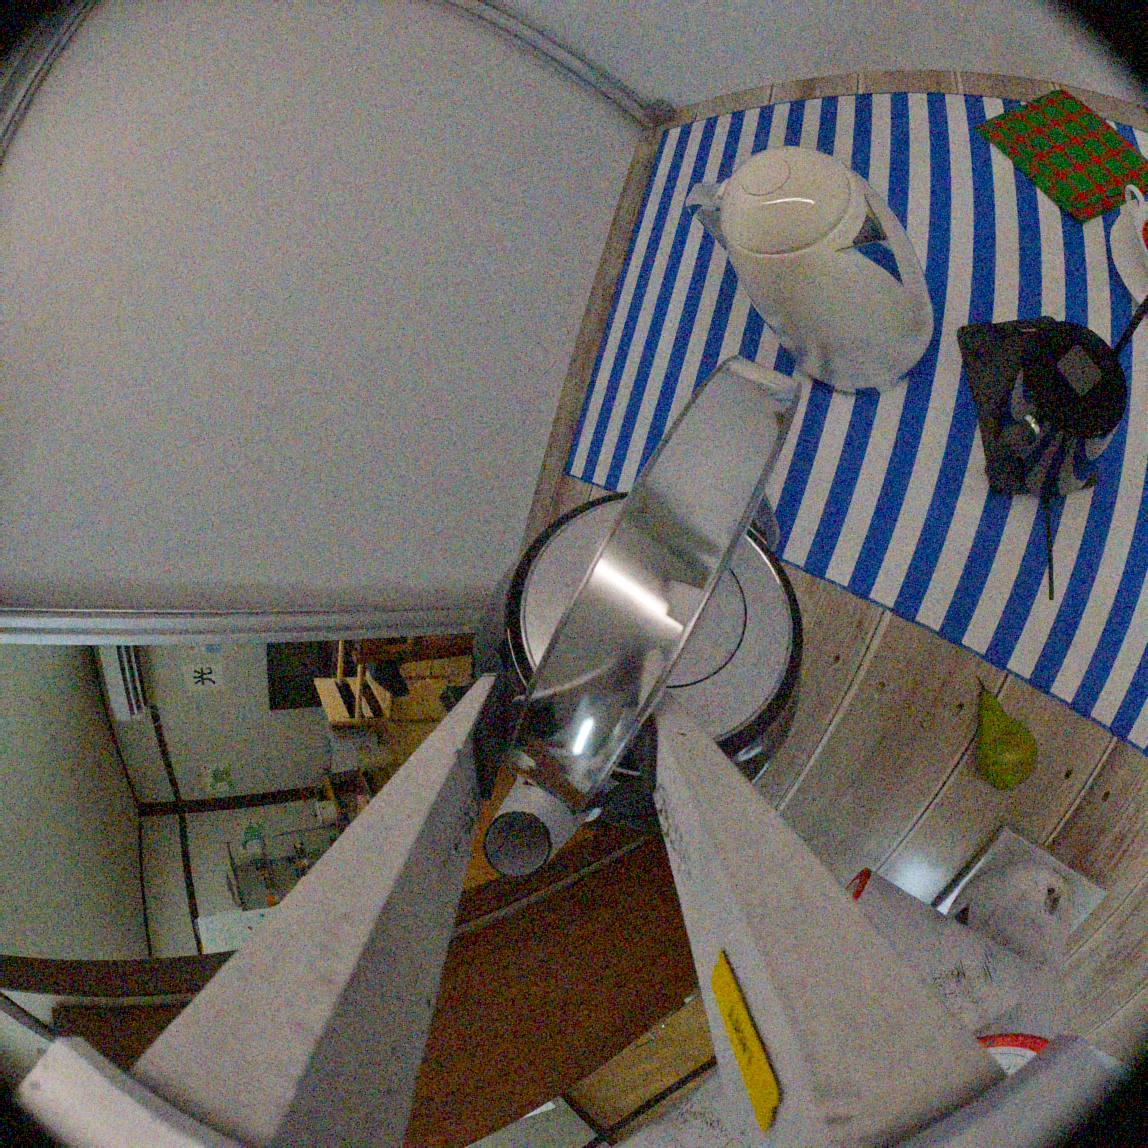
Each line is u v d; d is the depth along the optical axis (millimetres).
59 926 668
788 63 317
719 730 135
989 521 292
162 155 230
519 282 613
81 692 1767
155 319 334
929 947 162
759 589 158
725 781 53
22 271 174
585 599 76
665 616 72
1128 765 153
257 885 2558
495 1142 1225
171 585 465
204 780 2944
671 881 1087
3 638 271
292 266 415
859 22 180
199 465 443
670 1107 155
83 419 315
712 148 482
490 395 669
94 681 2047
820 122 345
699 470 77
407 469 635
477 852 1058
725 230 267
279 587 573
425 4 277
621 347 642
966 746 296
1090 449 147
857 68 265
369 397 556
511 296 616
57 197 160
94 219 215
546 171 542
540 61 423
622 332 640
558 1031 609
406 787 55
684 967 807
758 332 471
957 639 315
